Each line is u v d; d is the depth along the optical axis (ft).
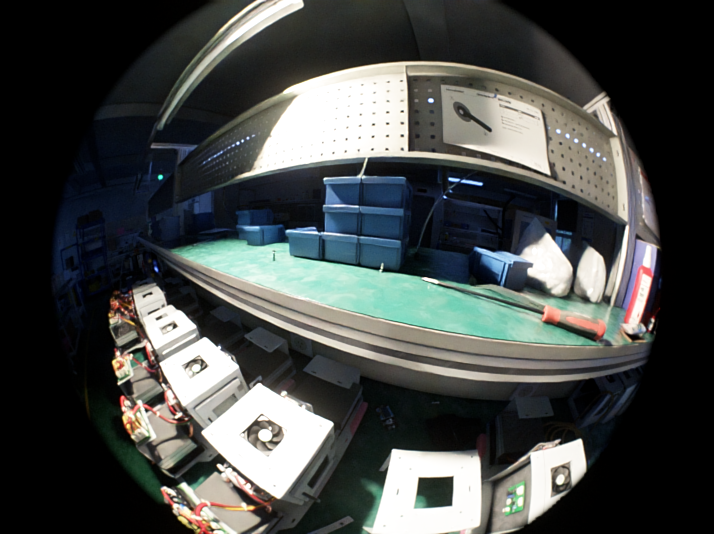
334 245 1.370
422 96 1.082
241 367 1.279
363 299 0.838
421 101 1.104
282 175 13.292
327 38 2.961
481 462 0.619
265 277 1.024
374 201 1.179
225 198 14.413
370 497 0.565
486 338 0.553
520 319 0.638
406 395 1.460
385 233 1.206
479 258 1.204
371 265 1.300
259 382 1.066
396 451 0.614
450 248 13.971
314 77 5.485
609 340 0.266
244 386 0.977
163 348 0.872
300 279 1.030
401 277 1.149
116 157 3.868
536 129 0.753
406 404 1.360
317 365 1.236
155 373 0.853
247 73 4.120
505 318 0.661
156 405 0.667
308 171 12.370
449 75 0.902
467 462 0.468
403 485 0.424
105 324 2.980
